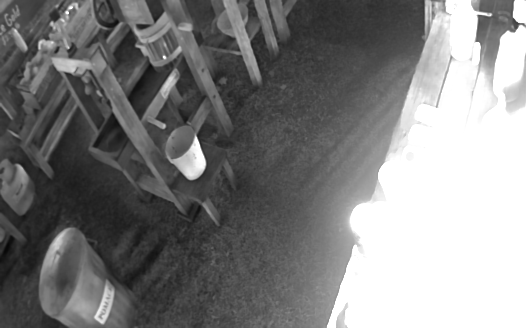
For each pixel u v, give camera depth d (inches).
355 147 105.12
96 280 69.94
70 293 62.09
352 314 45.14
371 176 100.88
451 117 63.68
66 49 58.01
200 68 89.24
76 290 63.06
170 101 102.41
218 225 95.49
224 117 102.67
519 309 84.56
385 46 122.53
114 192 101.49
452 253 51.63
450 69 68.63
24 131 89.39
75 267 64.23
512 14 75.49
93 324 70.38
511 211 50.84
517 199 51.37
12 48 142.20
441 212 55.99
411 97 65.79
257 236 93.91
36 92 91.22
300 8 133.39
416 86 66.90
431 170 59.17
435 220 55.44
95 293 69.40
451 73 68.18
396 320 49.33
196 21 104.43
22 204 94.12
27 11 88.61
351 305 43.55
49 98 98.01
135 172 92.98
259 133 108.00
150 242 93.74
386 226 54.29
